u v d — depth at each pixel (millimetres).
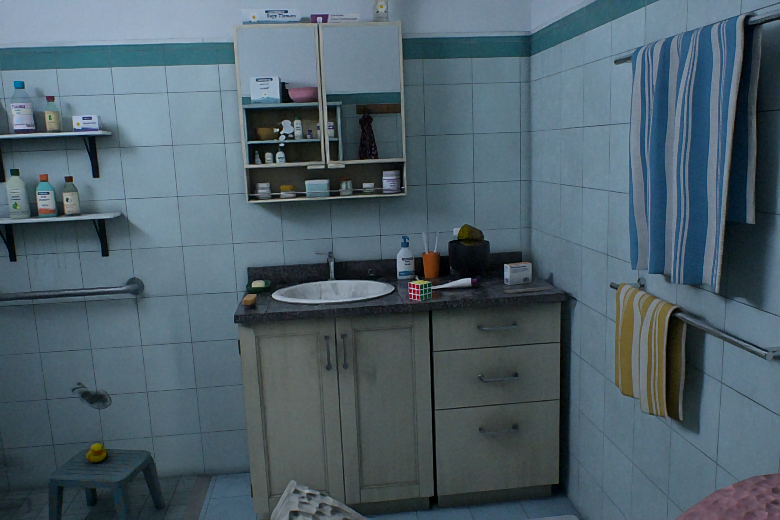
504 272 2459
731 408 1439
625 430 1969
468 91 2619
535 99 2591
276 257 2644
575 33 2162
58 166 2484
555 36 2339
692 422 1599
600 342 2113
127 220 2549
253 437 2268
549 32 2394
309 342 2241
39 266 2540
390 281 2588
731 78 1221
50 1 2389
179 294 2623
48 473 2686
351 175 2617
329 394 2274
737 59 1203
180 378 2683
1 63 2398
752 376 1361
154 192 2543
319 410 2288
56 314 2579
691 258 1389
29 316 2568
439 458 2366
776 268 1270
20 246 2518
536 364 2347
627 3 1798
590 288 2167
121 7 2421
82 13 2409
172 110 2498
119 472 2301
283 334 2220
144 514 2464
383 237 2682
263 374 2241
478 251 2466
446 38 2573
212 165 2551
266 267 2628
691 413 1602
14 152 2457
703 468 1562
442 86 2604
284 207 2613
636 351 1681
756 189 1315
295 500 121
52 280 2555
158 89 2479
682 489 1663
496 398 2351
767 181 1281
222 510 2498
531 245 2749
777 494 133
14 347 2582
